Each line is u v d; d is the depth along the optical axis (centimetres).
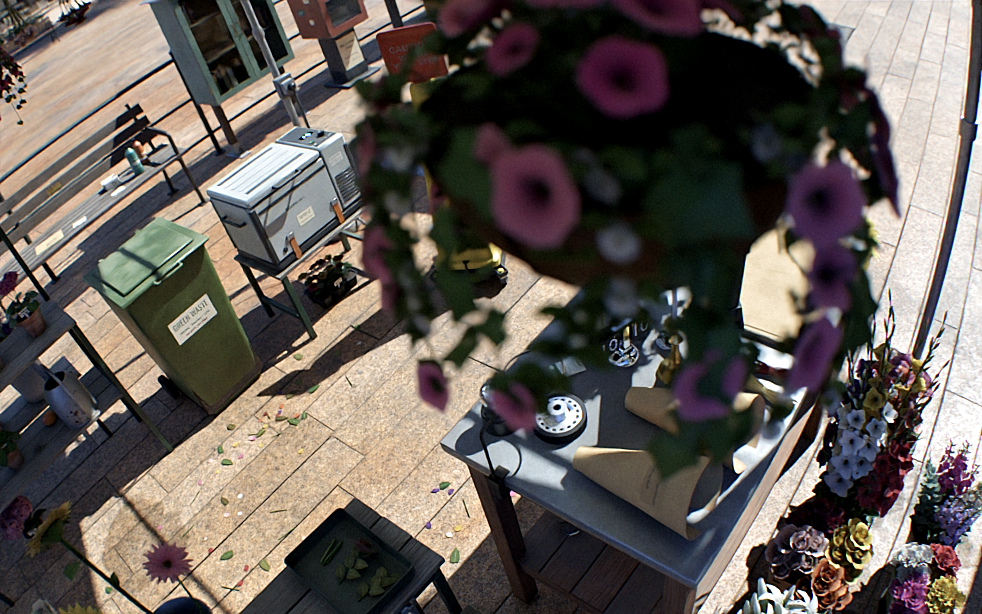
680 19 28.7
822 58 33.4
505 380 42.8
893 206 34.5
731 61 43.7
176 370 296.4
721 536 123.2
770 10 44.1
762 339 151.8
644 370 157.4
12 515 275.0
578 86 38.5
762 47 44.8
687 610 141.0
